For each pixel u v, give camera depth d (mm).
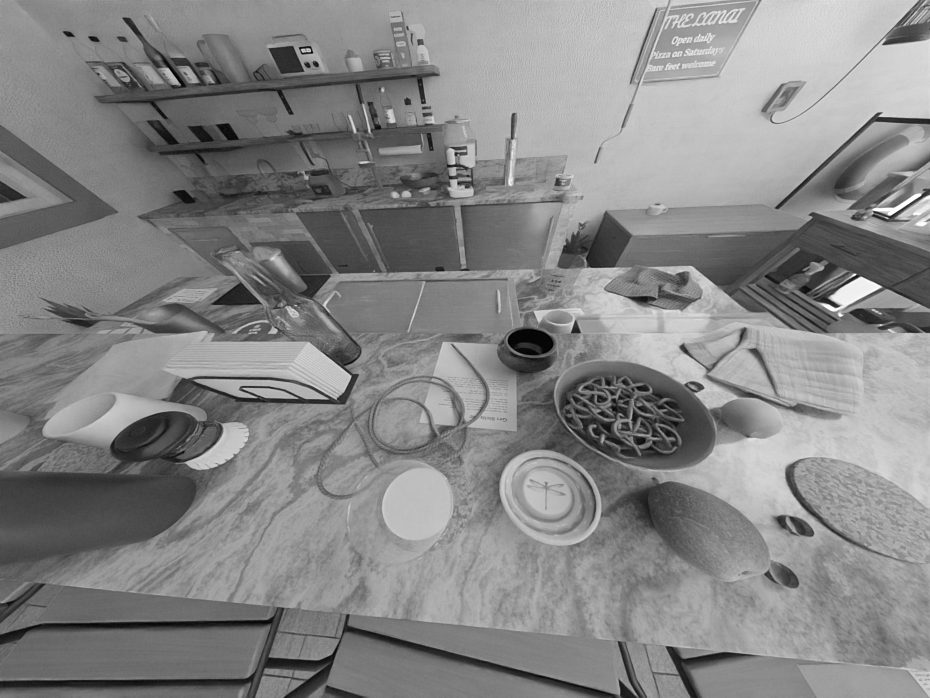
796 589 210
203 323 659
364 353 443
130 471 314
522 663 357
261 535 258
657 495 235
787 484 264
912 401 322
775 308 1611
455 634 381
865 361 370
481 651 367
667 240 1727
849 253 1210
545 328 548
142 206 1778
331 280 907
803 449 288
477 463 297
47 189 1424
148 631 401
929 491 253
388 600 219
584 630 200
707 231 1659
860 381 318
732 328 435
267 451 323
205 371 290
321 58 1372
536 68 1426
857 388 312
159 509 253
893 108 1504
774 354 366
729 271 1935
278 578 233
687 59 1363
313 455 316
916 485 257
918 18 1165
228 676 364
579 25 1287
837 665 341
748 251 1770
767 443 295
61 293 1437
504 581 223
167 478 276
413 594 221
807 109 1489
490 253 1913
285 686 739
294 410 366
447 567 232
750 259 1829
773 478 269
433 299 765
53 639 401
